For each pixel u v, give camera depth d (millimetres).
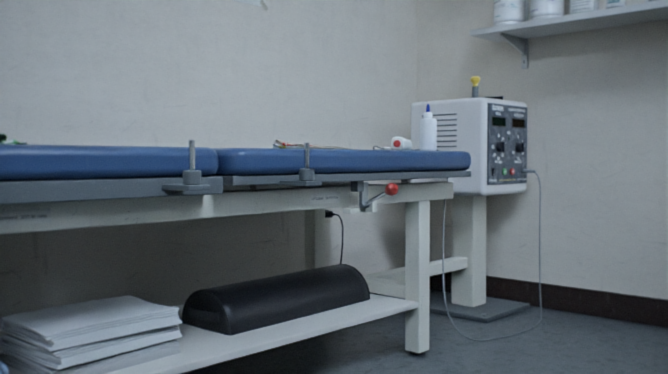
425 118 1997
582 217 2536
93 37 1910
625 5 2281
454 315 2496
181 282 2146
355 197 1765
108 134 1951
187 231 2159
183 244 2149
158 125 2072
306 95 2538
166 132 2093
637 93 2386
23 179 1075
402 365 1913
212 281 2236
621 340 2173
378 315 1847
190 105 2156
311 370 1869
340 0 2665
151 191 1244
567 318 2474
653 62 2347
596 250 2502
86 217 1220
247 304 1671
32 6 1783
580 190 2539
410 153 1821
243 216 2327
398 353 2031
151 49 2048
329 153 1585
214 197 1430
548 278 2636
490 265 2813
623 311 2434
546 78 2621
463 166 2015
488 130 2401
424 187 1993
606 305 2476
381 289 2082
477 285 2600
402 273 2286
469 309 2545
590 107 2504
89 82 1904
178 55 2119
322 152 1569
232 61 2277
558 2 2411
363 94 2781
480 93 2826
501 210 2771
